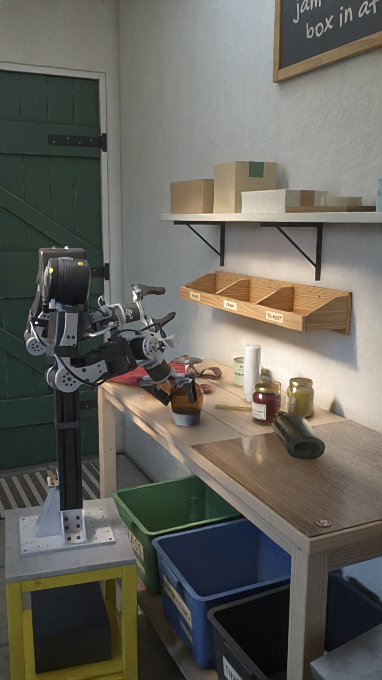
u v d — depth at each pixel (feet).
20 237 10.220
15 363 10.552
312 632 3.728
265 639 5.359
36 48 9.744
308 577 3.636
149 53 9.105
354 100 5.223
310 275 5.969
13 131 9.817
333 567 3.752
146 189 9.624
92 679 5.305
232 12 6.898
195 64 7.804
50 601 5.760
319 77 5.616
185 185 6.843
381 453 4.726
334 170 5.527
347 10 5.156
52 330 4.592
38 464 11.096
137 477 10.558
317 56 5.506
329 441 4.975
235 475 4.307
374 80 4.993
